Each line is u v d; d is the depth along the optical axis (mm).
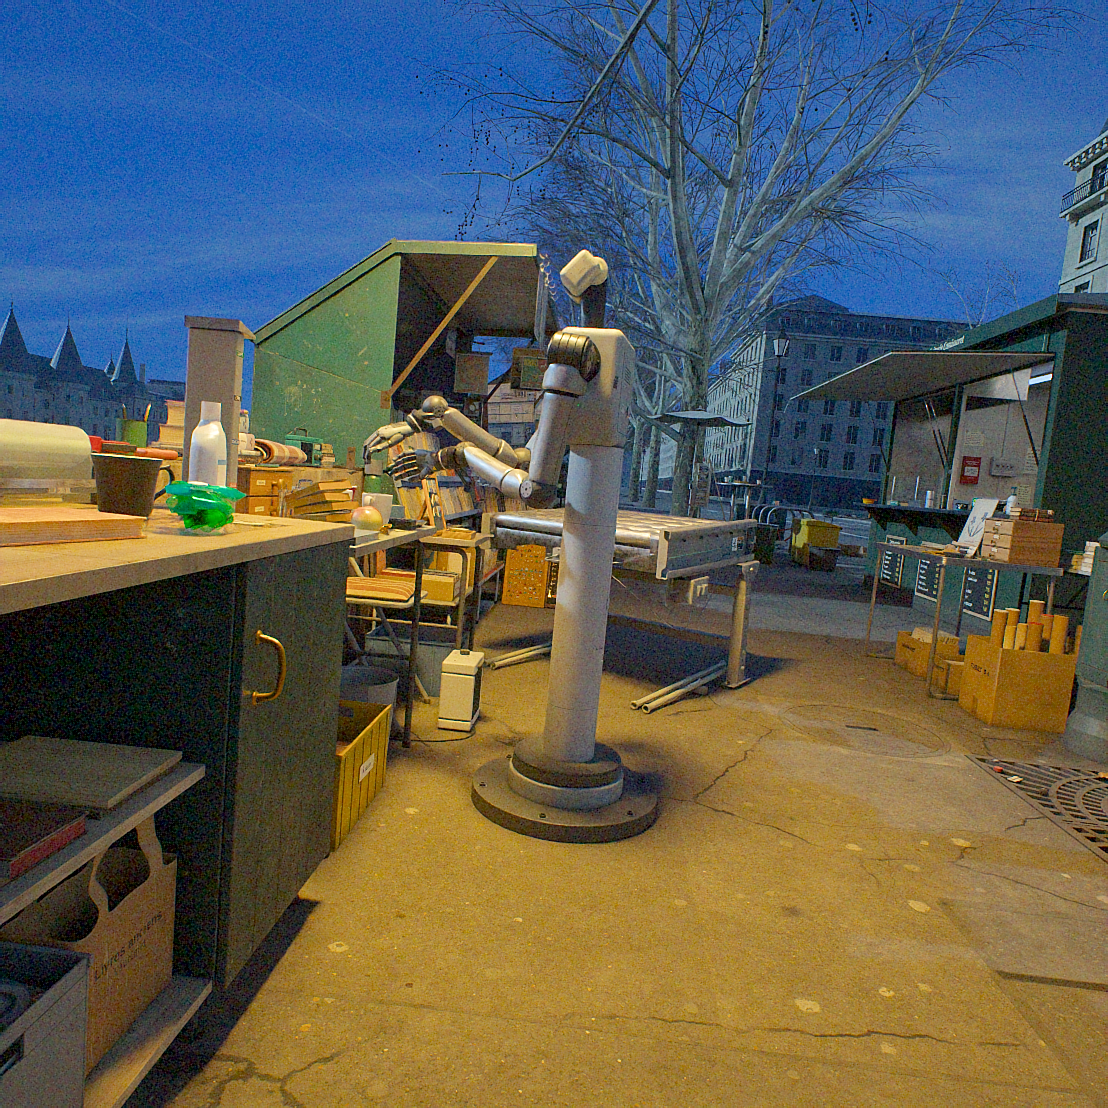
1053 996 1550
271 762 1295
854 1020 1423
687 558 3351
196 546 1021
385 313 3619
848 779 2675
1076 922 1849
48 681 1174
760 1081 1253
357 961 1461
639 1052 1293
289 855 1420
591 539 2138
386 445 2186
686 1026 1366
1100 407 5479
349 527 1570
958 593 6690
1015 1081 1305
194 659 1157
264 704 1244
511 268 3929
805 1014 1427
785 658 4622
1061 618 3501
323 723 1538
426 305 4601
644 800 2216
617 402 2046
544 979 1459
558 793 2112
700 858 1998
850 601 7677
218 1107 1109
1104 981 1618
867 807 2441
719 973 1526
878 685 4140
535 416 7888
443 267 3971
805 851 2094
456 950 1522
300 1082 1166
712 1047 1320
